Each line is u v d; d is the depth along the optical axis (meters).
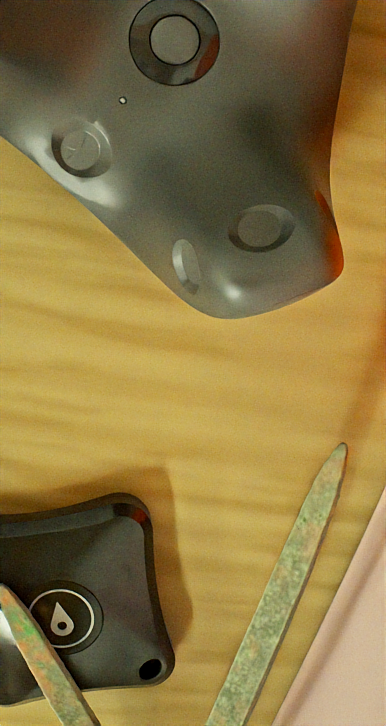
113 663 0.187
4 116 0.169
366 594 0.179
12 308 0.190
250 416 0.196
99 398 0.193
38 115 0.169
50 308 0.191
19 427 0.192
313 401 0.197
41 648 0.179
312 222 0.152
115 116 0.171
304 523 0.165
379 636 0.166
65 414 0.192
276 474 0.197
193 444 0.195
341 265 0.155
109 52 0.169
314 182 0.164
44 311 0.191
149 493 0.195
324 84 0.177
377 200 0.197
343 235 0.196
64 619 0.184
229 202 0.158
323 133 0.177
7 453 0.192
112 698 0.197
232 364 0.195
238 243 0.153
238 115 0.170
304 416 0.197
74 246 0.191
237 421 0.196
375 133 0.196
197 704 0.198
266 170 0.162
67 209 0.191
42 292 0.191
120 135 0.171
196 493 0.196
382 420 0.199
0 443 0.191
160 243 0.165
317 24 0.173
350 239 0.196
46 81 0.165
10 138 0.173
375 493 0.200
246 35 0.172
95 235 0.191
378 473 0.200
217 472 0.196
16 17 0.155
